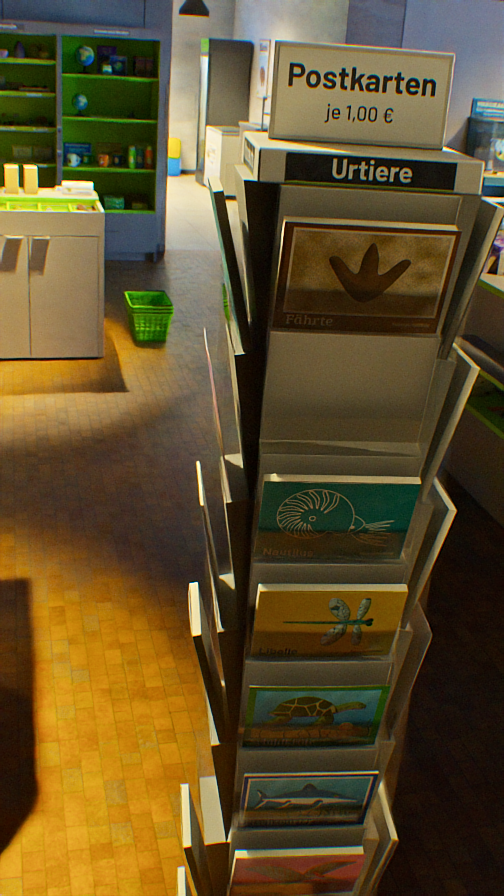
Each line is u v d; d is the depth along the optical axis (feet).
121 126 27.357
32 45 25.855
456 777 8.540
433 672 10.011
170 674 9.686
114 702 9.211
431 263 2.650
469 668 10.117
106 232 27.018
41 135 26.935
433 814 8.094
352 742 3.395
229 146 39.035
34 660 9.740
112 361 18.920
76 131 27.118
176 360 19.246
